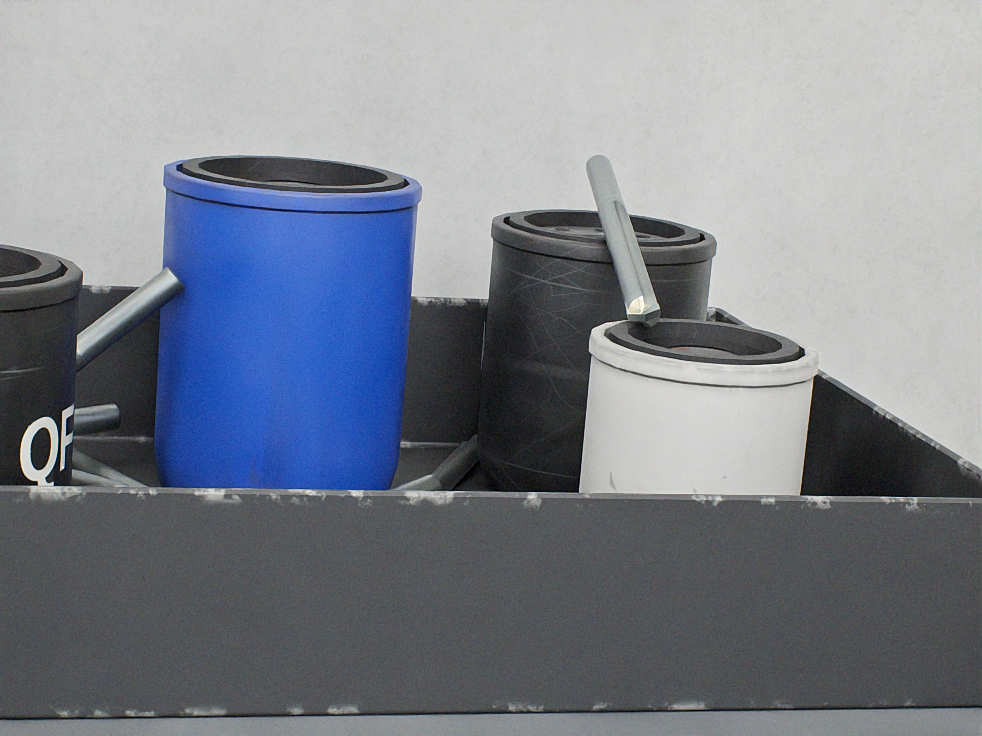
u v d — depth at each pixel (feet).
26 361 1.837
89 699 1.744
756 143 2.809
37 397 1.857
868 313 2.902
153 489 1.719
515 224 2.377
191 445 2.234
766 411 1.998
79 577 1.719
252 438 2.208
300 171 2.382
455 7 2.678
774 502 1.844
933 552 1.890
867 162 2.851
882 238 2.881
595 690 1.846
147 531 1.723
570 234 2.327
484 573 1.798
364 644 1.788
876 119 2.840
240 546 1.744
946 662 1.919
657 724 1.840
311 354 2.192
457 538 1.785
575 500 1.801
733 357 1.998
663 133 2.777
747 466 2.001
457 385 2.643
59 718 1.749
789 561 1.860
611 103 2.752
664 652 1.853
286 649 1.773
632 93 2.756
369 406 2.247
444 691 1.814
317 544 1.758
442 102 2.702
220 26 2.618
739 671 1.873
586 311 2.311
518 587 1.808
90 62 2.592
